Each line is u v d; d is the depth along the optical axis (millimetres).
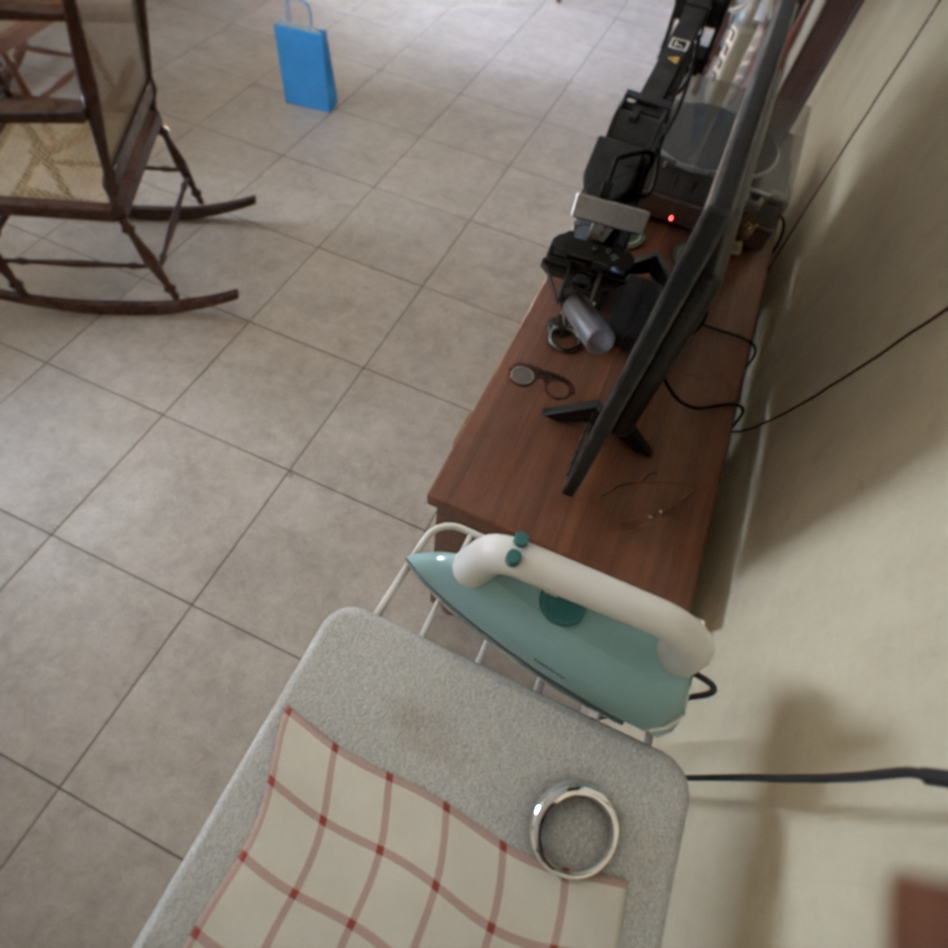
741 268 1090
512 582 460
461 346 1818
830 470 626
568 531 773
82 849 1083
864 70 1211
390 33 2878
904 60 973
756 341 1152
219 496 1484
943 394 487
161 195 2092
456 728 454
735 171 391
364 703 458
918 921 58
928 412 497
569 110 2621
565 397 890
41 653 1256
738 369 952
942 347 517
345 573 1402
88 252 1911
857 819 385
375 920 388
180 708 1220
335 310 1858
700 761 638
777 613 608
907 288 628
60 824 1100
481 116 2537
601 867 405
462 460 819
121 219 1484
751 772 531
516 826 422
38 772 1142
